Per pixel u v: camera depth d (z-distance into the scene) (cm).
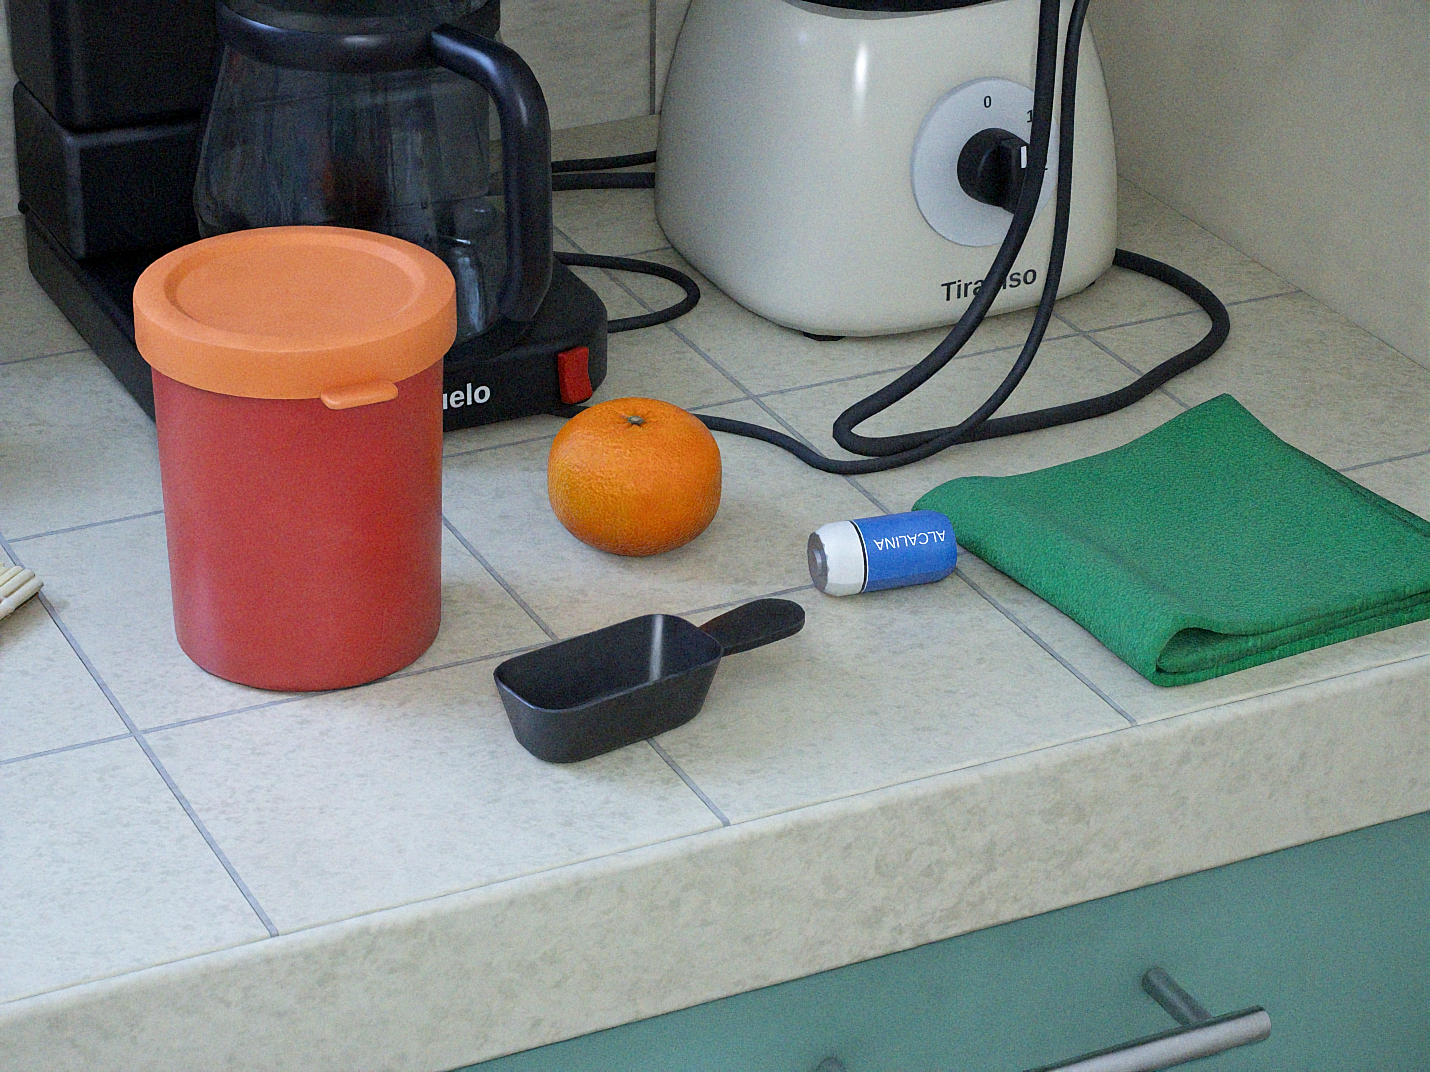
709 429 141.2
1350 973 133.1
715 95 149.4
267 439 117.7
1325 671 124.9
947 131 145.1
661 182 155.0
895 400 138.3
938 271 147.3
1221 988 130.5
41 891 111.5
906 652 125.7
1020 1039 127.1
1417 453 140.2
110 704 121.7
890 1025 124.1
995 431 140.2
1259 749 123.5
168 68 143.5
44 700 121.9
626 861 113.6
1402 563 129.1
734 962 117.1
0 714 121.0
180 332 116.9
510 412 140.0
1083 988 127.4
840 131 144.7
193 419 118.5
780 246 147.0
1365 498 133.6
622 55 169.9
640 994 116.0
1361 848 130.7
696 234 152.1
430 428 121.0
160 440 121.2
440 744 119.7
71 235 144.9
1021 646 126.1
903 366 146.7
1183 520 132.3
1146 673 122.8
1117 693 123.3
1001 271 138.6
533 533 133.2
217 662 122.6
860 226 145.6
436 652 125.2
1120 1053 123.7
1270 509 133.1
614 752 119.4
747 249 148.5
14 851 113.5
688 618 127.6
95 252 145.4
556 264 146.2
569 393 140.2
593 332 141.1
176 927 109.8
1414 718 126.2
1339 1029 134.1
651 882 114.3
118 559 130.9
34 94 146.0
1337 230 151.6
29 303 151.1
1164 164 162.7
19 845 113.8
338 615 121.1
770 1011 121.4
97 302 143.2
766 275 148.0
